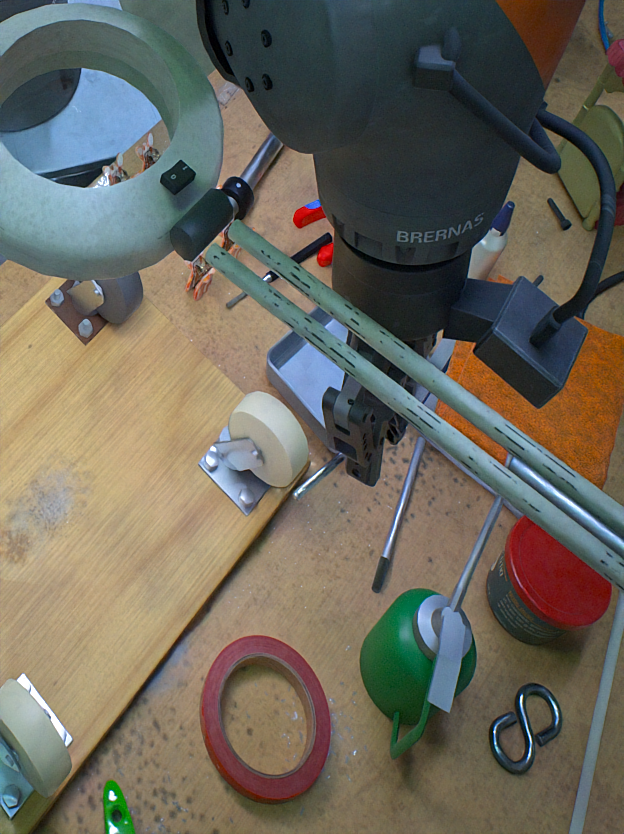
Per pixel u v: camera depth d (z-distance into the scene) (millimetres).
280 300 461
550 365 469
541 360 470
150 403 876
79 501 824
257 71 409
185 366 898
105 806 707
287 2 377
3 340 907
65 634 763
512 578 755
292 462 766
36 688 741
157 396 880
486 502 858
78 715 731
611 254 1012
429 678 686
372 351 520
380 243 467
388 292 490
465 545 836
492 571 806
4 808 693
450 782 734
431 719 758
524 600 747
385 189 436
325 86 379
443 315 499
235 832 712
